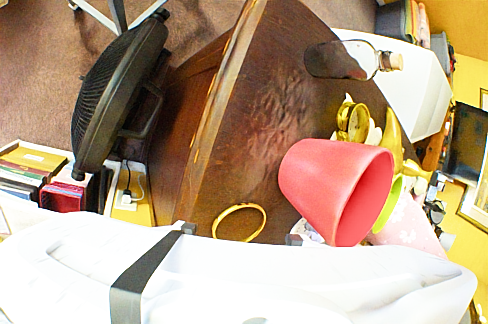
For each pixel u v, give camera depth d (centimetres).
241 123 17.5
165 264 5.9
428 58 34.3
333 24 106.0
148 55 32.1
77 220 7.4
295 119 20.1
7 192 29.0
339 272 6.2
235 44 15.3
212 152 17.3
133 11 59.4
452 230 103.8
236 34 15.3
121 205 50.7
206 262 6.5
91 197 66.6
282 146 20.6
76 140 34.8
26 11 28.4
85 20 50.4
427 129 63.0
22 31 32.8
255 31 14.8
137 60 30.6
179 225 12.7
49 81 52.8
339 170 13.8
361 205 19.7
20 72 41.7
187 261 6.4
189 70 40.4
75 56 55.4
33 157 50.7
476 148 77.3
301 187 17.1
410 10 84.4
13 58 36.0
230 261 6.8
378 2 117.2
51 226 5.8
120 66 28.8
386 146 27.6
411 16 85.6
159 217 39.0
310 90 19.7
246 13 14.7
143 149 82.2
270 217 23.7
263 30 15.0
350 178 12.6
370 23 122.3
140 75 31.8
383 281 5.3
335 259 7.3
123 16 33.8
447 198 116.1
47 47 45.7
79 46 54.4
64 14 43.1
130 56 29.4
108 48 33.3
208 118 16.8
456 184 108.6
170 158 38.6
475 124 76.8
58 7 39.2
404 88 46.8
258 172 20.3
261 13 14.3
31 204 33.0
